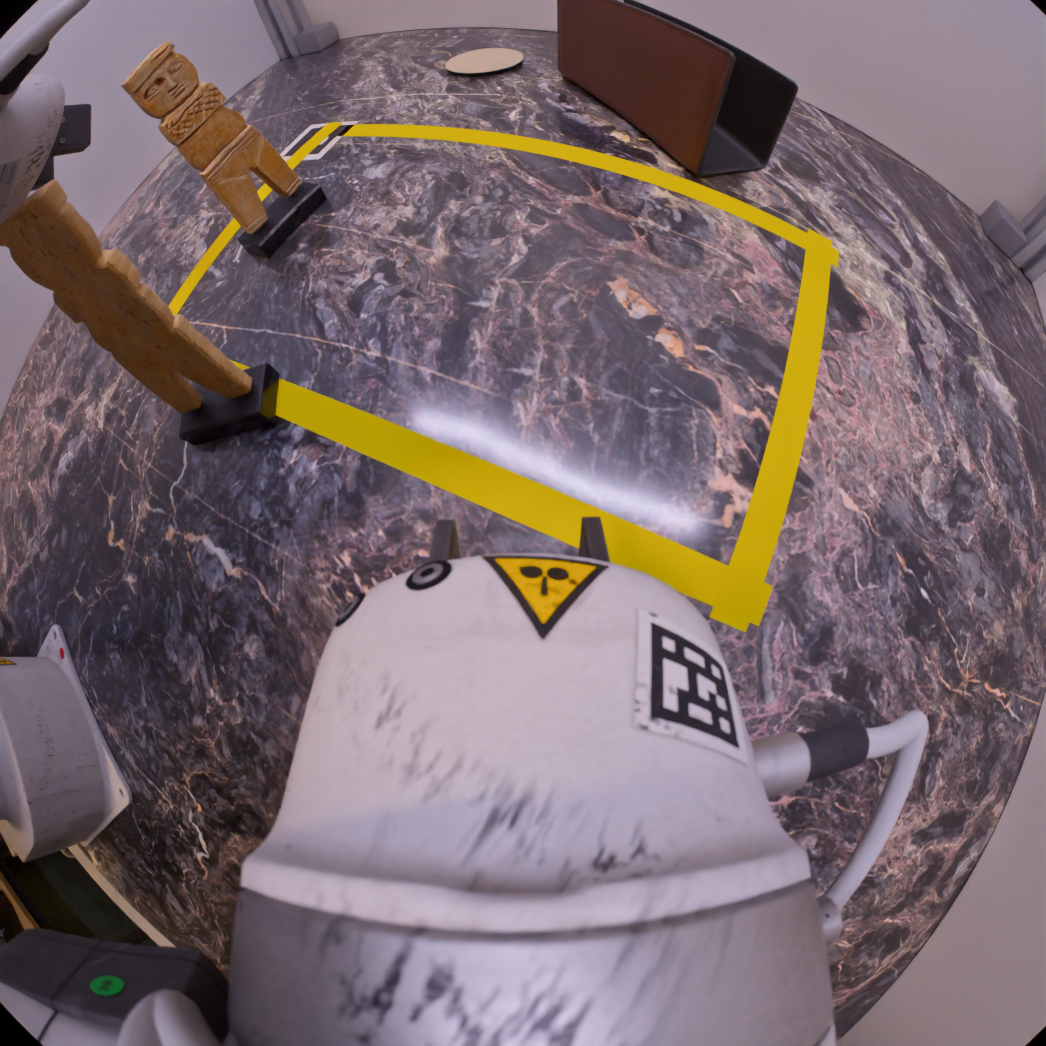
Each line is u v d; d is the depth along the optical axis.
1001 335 0.191
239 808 0.160
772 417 0.184
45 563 0.187
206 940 0.140
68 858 0.712
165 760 0.164
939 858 0.135
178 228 0.232
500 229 0.207
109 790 0.154
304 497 0.185
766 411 0.184
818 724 0.159
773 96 0.160
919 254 0.203
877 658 0.163
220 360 0.151
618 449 0.184
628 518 0.178
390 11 0.255
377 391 0.193
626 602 0.065
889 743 0.061
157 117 0.092
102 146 0.181
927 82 0.132
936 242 0.207
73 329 0.225
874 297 0.196
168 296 0.217
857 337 0.191
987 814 0.135
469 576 0.067
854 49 0.151
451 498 0.182
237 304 0.209
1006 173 0.147
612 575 0.070
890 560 0.170
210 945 0.139
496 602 0.062
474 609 0.061
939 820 0.141
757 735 0.160
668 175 0.213
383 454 0.187
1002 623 0.159
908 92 0.157
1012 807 0.126
